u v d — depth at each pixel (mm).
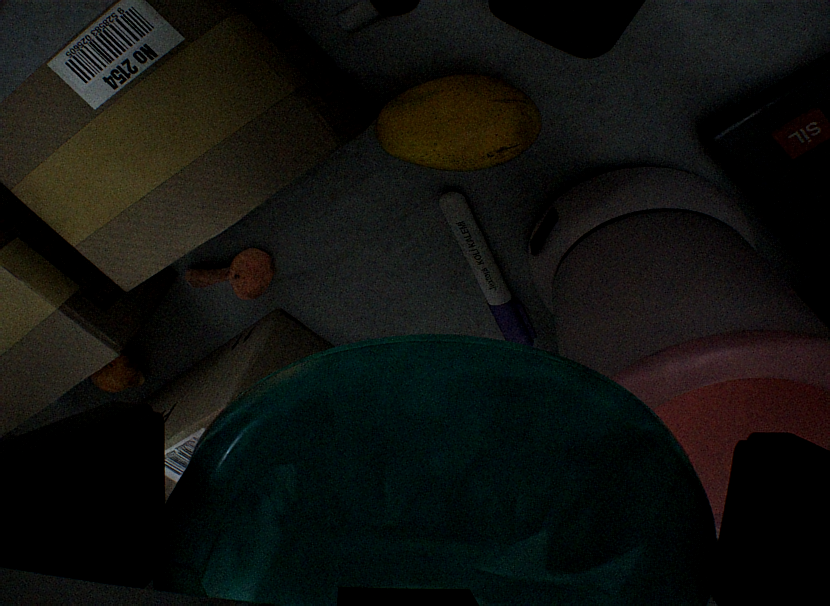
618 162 390
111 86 298
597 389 89
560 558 87
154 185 326
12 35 373
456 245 431
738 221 356
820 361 213
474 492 86
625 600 88
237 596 95
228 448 87
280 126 307
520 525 85
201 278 442
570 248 361
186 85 296
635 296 273
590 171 395
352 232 433
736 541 88
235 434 88
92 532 76
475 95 328
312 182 415
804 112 336
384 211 422
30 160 324
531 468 87
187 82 295
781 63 346
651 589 87
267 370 411
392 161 403
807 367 215
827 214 367
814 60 334
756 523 83
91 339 363
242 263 423
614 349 253
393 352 92
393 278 449
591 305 294
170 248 348
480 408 85
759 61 347
